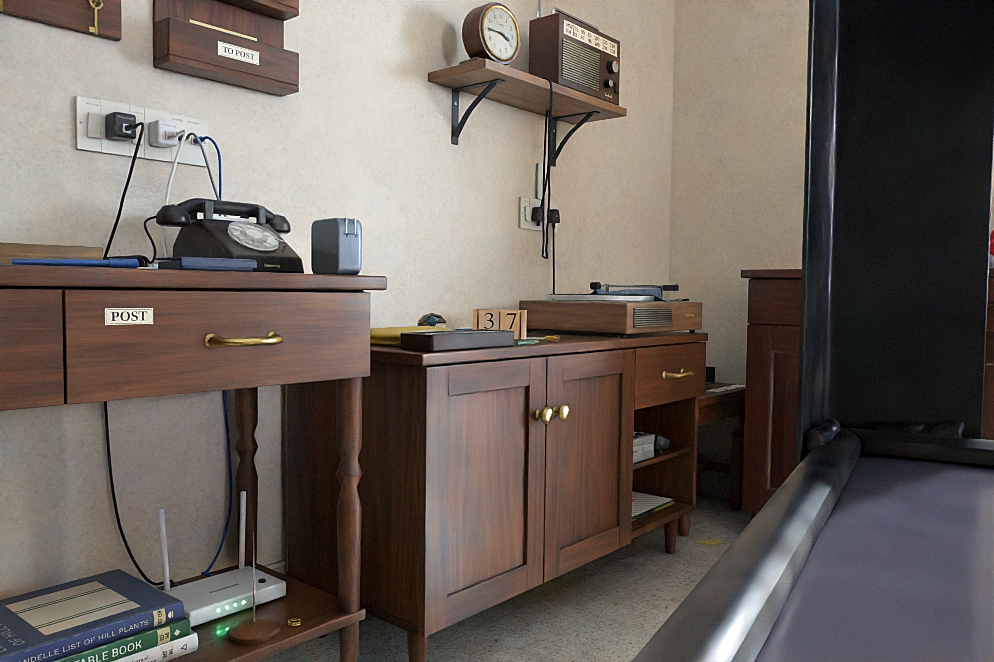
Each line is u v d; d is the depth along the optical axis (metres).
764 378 2.241
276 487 1.620
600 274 2.517
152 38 1.383
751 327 2.262
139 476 1.399
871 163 0.284
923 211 0.277
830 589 0.148
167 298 1.004
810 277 0.255
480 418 1.454
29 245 1.069
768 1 2.593
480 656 1.546
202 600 1.263
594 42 2.124
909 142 0.278
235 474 1.546
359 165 1.750
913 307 0.279
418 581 1.360
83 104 1.291
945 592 0.147
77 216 1.300
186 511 1.470
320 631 1.243
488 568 1.489
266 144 1.568
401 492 1.380
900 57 0.278
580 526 1.724
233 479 1.543
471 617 1.731
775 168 2.596
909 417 0.281
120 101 1.346
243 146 1.529
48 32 1.254
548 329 1.991
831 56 0.284
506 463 1.518
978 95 0.267
